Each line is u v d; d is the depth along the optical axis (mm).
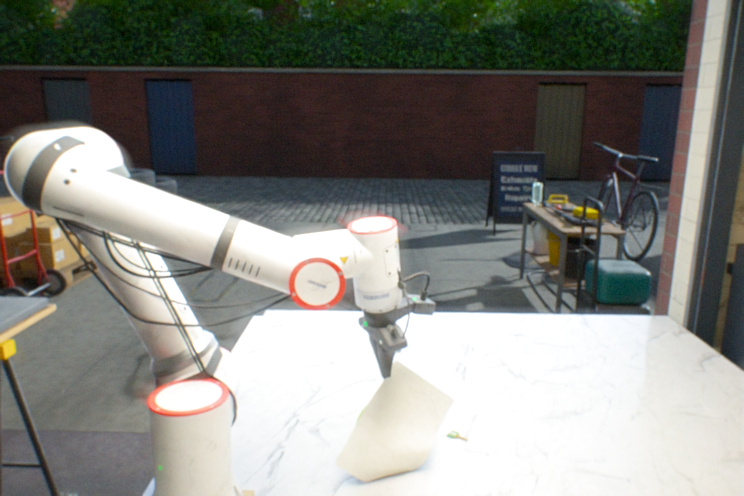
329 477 1072
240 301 4238
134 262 936
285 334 1743
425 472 1090
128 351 3357
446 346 1668
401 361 1566
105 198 779
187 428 845
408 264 5290
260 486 1045
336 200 8928
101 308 4061
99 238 916
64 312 3975
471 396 1380
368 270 962
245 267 827
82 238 926
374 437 1061
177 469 858
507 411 1313
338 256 943
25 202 780
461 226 7023
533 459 1134
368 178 11708
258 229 845
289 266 834
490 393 1396
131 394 2859
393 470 1066
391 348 981
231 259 820
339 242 949
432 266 5232
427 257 5546
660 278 2306
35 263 4418
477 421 1270
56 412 2684
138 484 2181
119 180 800
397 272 983
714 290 2009
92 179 781
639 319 1901
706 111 1990
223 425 885
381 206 8403
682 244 2138
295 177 11718
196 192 9596
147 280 947
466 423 1261
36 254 4196
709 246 1975
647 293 3256
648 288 3251
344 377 1470
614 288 3249
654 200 5164
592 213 4059
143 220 790
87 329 3679
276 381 1445
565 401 1361
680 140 2165
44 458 1866
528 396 1383
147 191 806
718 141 1953
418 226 6995
